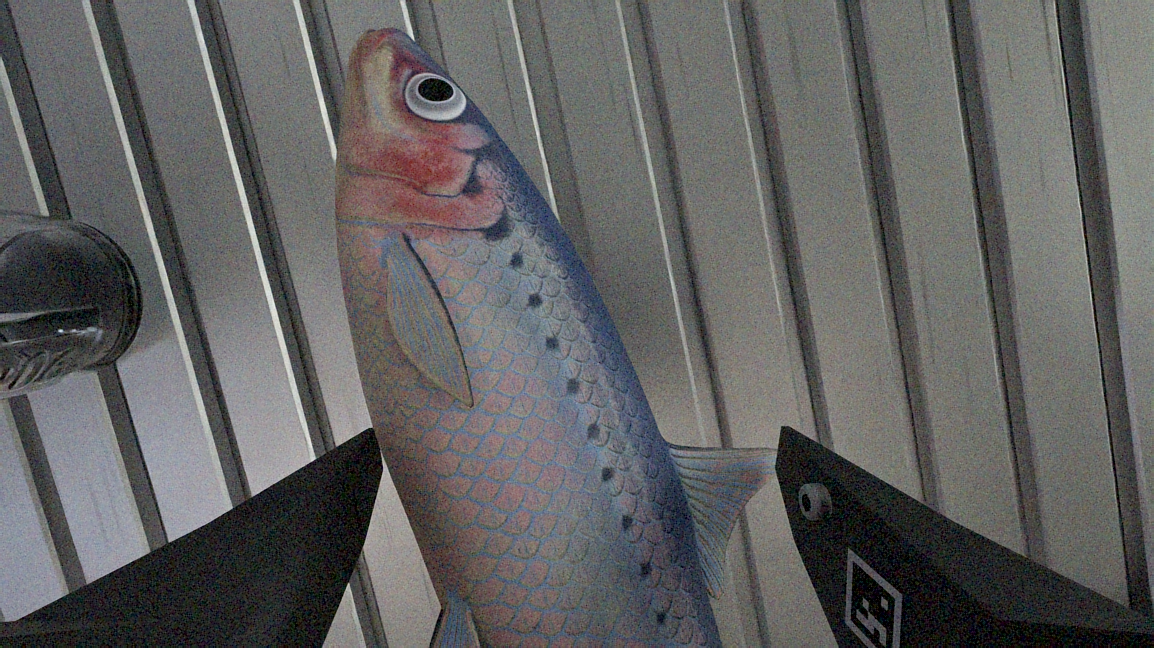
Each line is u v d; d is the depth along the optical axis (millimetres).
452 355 103
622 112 223
